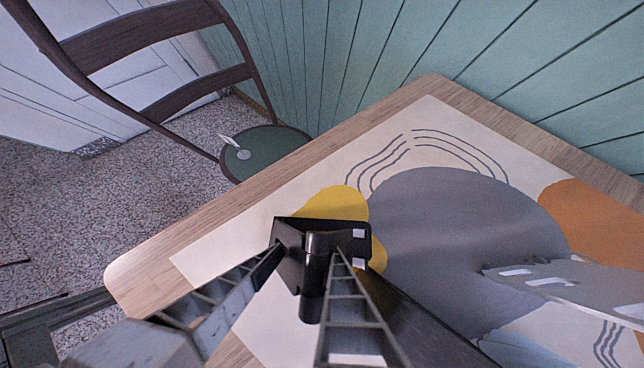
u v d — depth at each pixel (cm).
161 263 15.9
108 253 81.1
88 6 57.3
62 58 22.2
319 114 64.8
